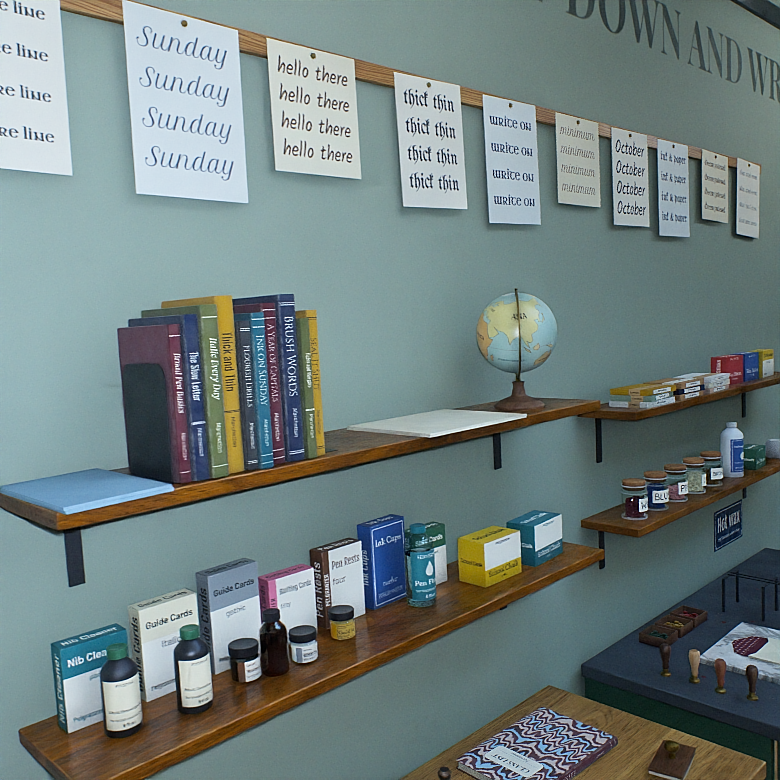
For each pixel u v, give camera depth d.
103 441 1.165
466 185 1.724
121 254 1.175
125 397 1.110
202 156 1.246
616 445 2.217
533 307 1.587
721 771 1.573
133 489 0.967
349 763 1.536
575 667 2.104
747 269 2.826
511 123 1.801
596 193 2.066
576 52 2.010
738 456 2.491
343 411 1.495
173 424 1.028
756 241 2.876
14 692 1.088
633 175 2.199
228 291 1.308
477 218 1.755
